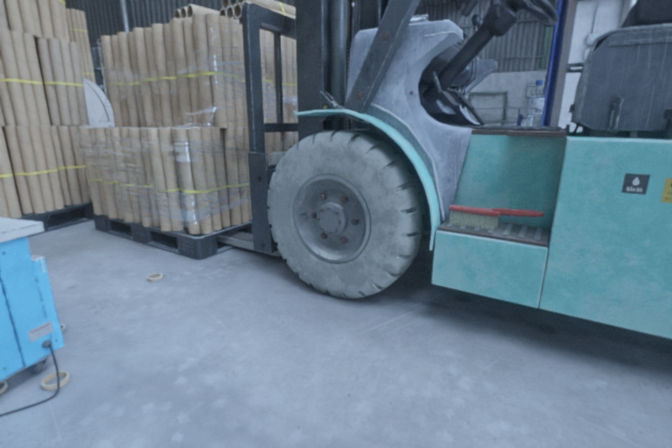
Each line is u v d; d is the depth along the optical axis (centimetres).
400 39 116.8
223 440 81.9
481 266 112.4
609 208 91.7
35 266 96.0
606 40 92.9
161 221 196.5
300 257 151.1
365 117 121.3
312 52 151.1
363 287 137.7
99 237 225.5
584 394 95.9
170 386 98.6
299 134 164.2
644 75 90.6
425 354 112.8
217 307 140.9
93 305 141.8
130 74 219.4
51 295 100.6
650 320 92.5
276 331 125.0
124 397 94.4
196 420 87.3
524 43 891.1
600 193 92.0
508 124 949.4
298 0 149.0
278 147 230.9
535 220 117.8
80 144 254.7
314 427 85.5
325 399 94.3
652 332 92.8
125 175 208.4
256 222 165.6
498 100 945.9
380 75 120.4
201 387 98.3
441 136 125.7
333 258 143.5
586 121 99.1
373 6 193.7
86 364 107.2
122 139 201.8
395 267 129.1
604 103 96.1
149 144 184.7
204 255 190.3
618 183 89.6
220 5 520.3
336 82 152.5
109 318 132.5
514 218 121.0
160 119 216.7
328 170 134.6
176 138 178.1
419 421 87.3
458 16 938.4
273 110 222.1
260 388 98.1
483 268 112.2
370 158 123.9
